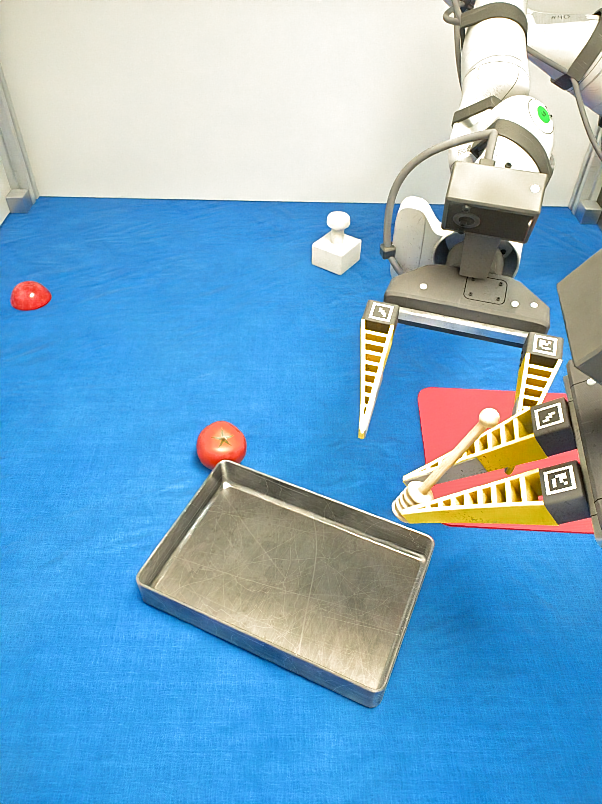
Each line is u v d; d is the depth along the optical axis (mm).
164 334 1026
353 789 560
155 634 659
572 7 1123
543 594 703
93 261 1181
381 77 1201
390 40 1157
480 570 723
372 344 486
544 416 398
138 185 1350
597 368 289
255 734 591
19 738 584
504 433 411
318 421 891
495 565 729
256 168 1325
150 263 1181
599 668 644
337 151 1301
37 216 1301
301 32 1147
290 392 933
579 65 778
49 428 869
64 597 687
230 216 1322
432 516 415
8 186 1303
